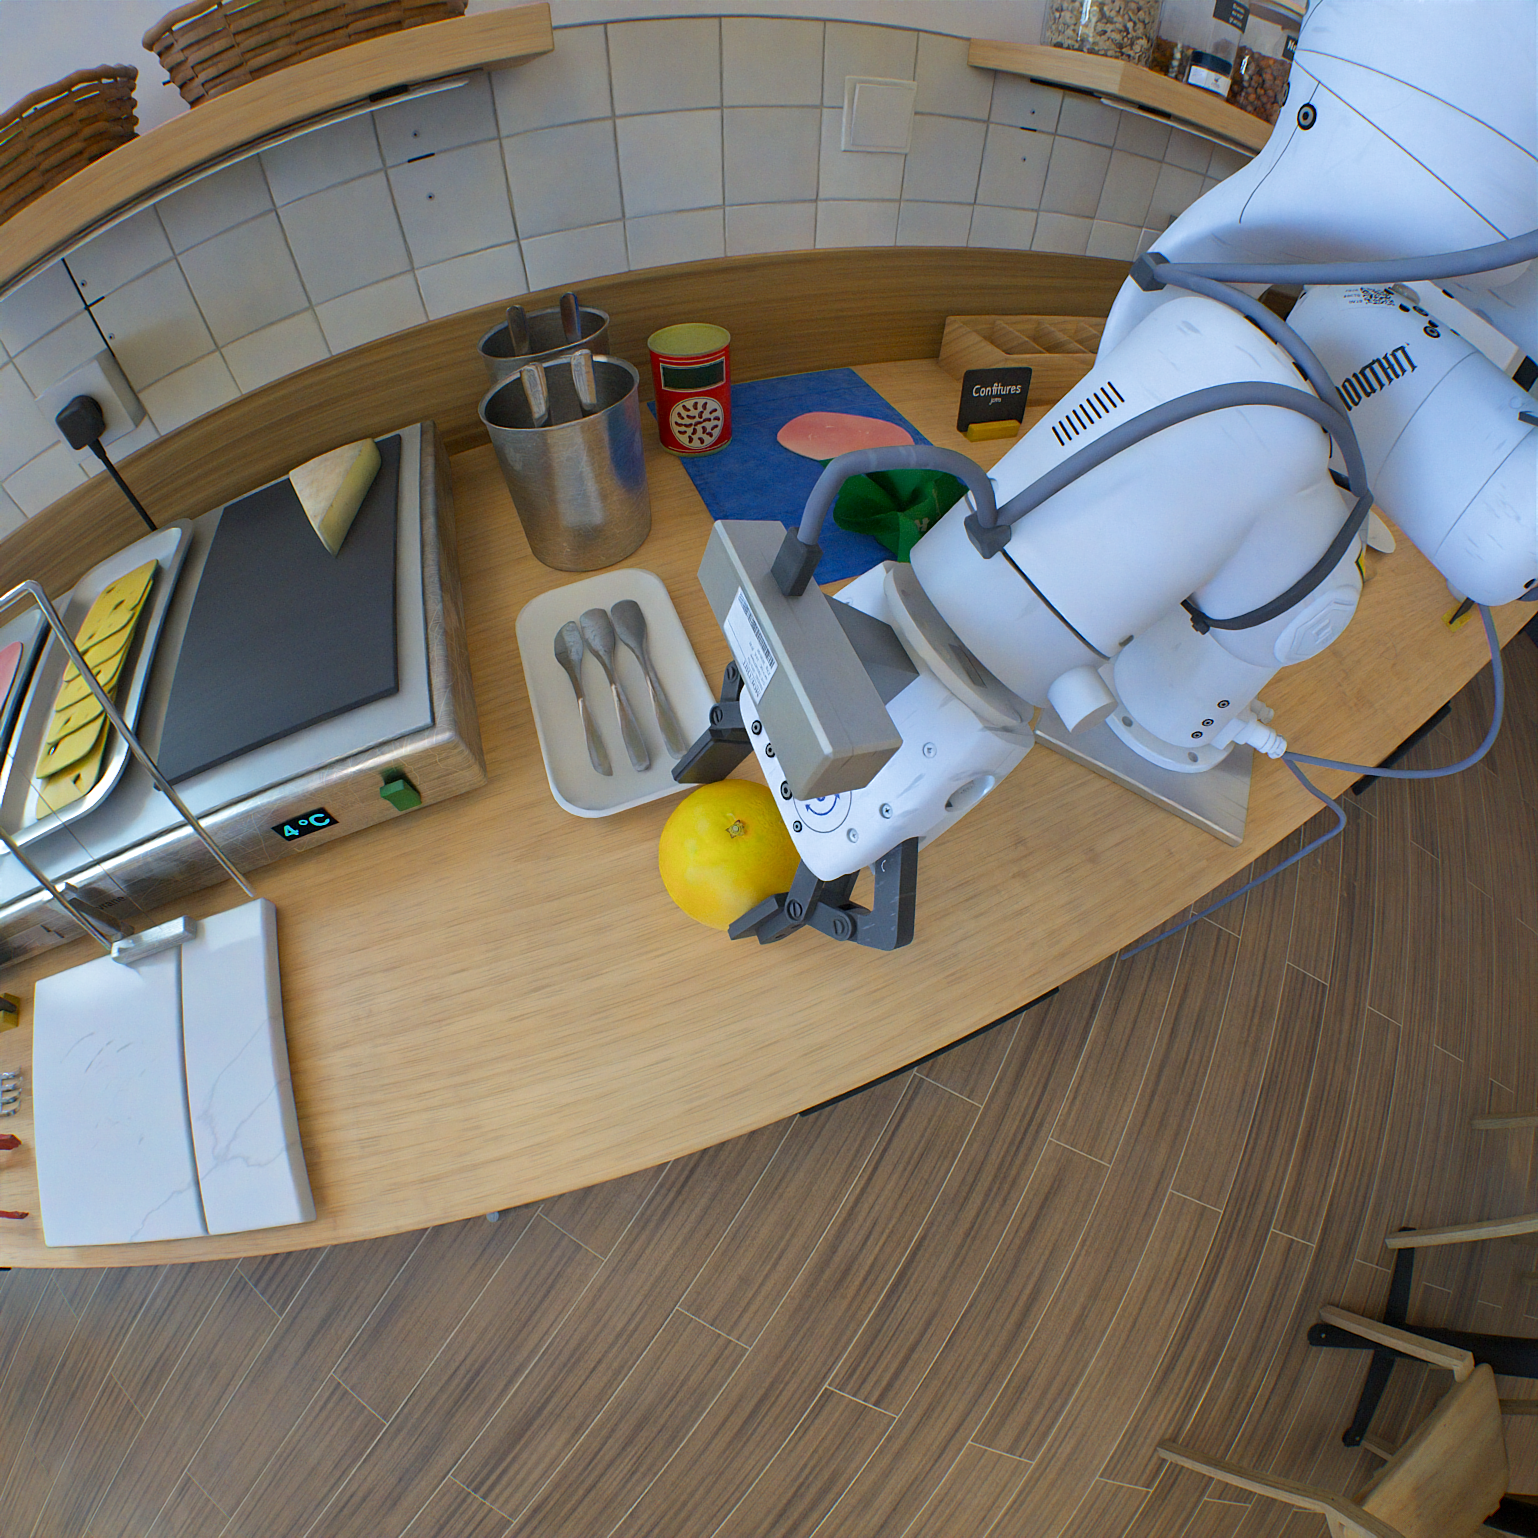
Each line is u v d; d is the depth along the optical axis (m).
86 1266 0.204
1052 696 0.193
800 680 0.165
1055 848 0.375
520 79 0.326
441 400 0.542
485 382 0.548
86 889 0.279
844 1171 1.019
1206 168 0.527
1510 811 1.361
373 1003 0.322
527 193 0.417
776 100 0.407
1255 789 0.396
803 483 0.553
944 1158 1.025
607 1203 0.983
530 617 0.450
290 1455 0.622
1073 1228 0.939
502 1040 0.316
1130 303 0.179
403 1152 0.281
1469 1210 0.782
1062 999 1.172
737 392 0.645
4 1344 0.519
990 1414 0.761
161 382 0.384
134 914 0.321
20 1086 0.256
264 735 0.316
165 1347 0.684
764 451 0.581
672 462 0.575
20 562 0.398
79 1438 0.462
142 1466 0.489
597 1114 0.299
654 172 0.440
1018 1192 0.984
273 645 0.353
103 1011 0.279
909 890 0.242
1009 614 0.179
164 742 0.314
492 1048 0.314
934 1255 0.933
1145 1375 0.763
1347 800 1.395
